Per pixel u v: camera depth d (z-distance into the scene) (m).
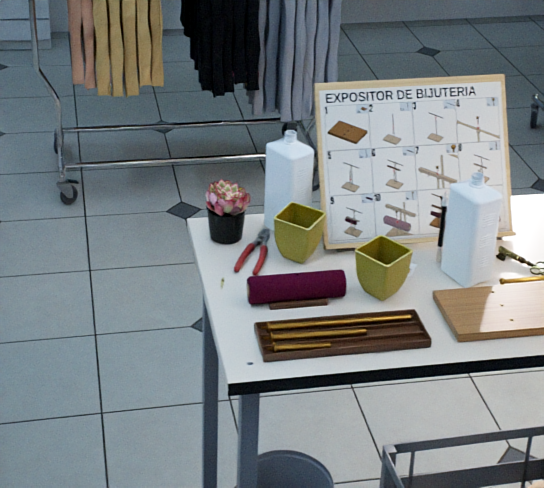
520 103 5.446
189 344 3.580
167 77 5.584
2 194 4.428
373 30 6.316
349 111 2.338
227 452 3.132
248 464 2.051
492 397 3.401
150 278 3.921
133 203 4.405
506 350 2.040
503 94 2.406
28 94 5.319
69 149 4.812
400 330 2.075
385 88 2.355
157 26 4.120
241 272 2.243
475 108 2.392
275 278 2.123
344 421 3.271
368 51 6.018
